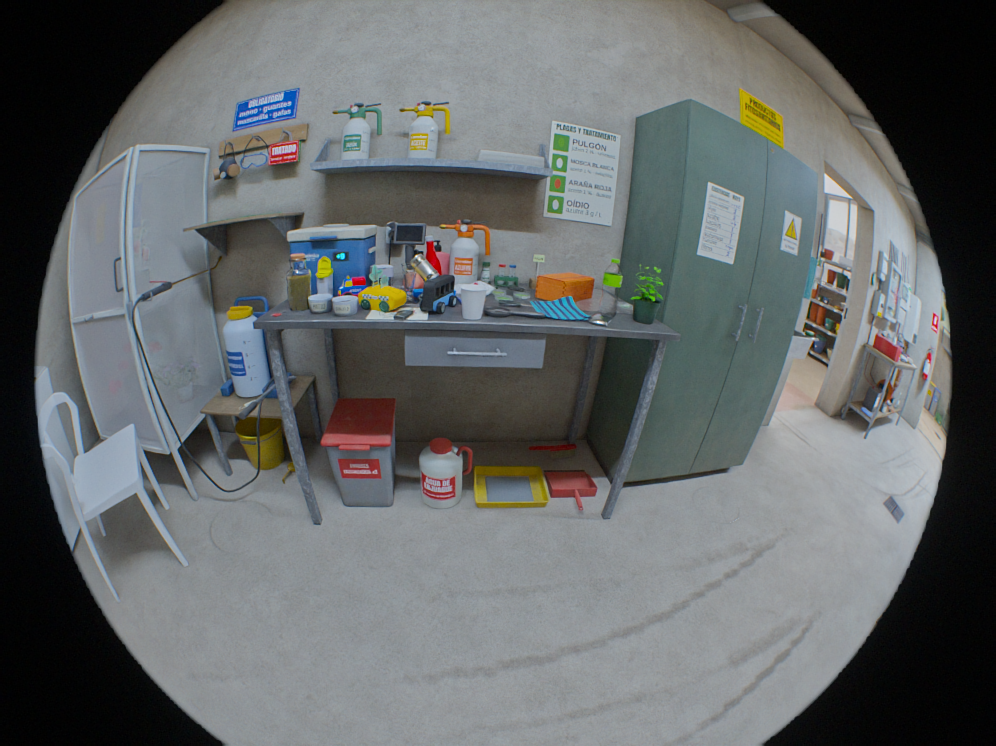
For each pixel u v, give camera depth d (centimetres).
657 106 131.4
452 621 102.2
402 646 90.8
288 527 127.9
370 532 134.2
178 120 96.5
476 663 88.1
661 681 77.7
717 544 133.0
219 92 97.7
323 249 111.9
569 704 74.3
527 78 122.8
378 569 118.2
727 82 122.7
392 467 148.4
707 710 61.2
